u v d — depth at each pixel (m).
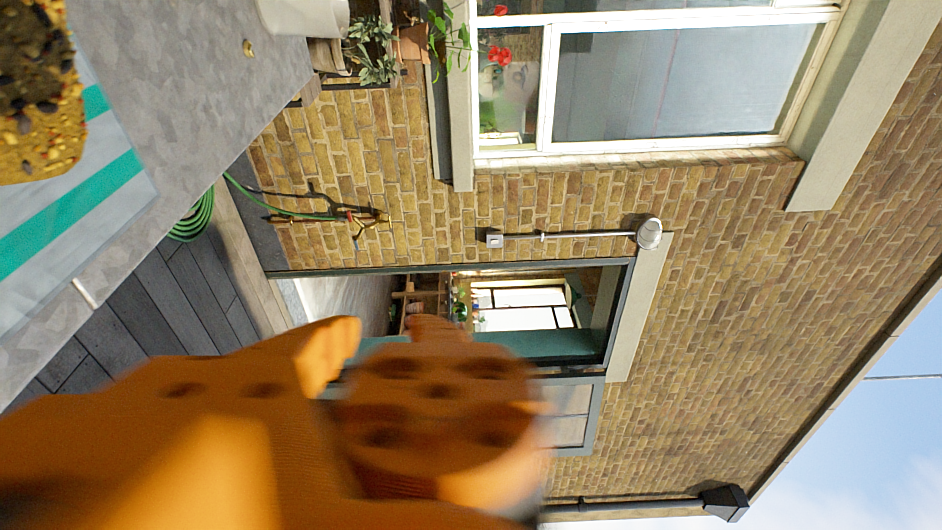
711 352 2.984
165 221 0.399
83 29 0.321
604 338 2.919
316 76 1.562
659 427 3.566
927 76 1.863
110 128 0.340
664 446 3.760
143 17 0.383
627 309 2.671
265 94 0.616
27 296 0.271
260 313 2.340
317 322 0.108
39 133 0.152
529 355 3.093
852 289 2.643
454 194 2.146
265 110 0.614
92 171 0.322
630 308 2.666
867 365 3.058
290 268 2.409
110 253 0.336
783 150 2.200
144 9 0.384
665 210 2.247
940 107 1.951
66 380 1.205
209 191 1.897
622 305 2.656
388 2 1.523
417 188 2.120
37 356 0.276
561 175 2.099
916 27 1.726
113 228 0.339
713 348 2.957
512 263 2.422
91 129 0.323
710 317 2.765
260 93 0.601
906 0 1.665
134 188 0.363
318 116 1.885
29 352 0.271
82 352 1.257
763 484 4.198
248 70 0.569
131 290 1.450
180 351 1.682
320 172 2.051
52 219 0.289
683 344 2.915
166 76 0.409
